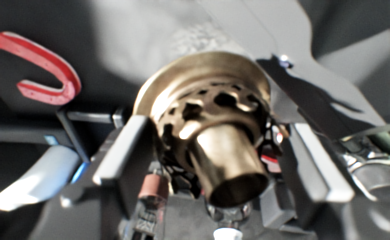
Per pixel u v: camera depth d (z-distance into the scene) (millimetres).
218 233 182
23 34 182
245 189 80
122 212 66
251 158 70
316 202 61
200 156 76
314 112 120
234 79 81
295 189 75
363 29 82
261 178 79
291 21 69
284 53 87
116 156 65
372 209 51
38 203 55
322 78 86
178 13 159
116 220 62
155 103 88
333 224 55
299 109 137
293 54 84
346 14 83
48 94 210
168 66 80
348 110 96
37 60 185
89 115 212
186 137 78
